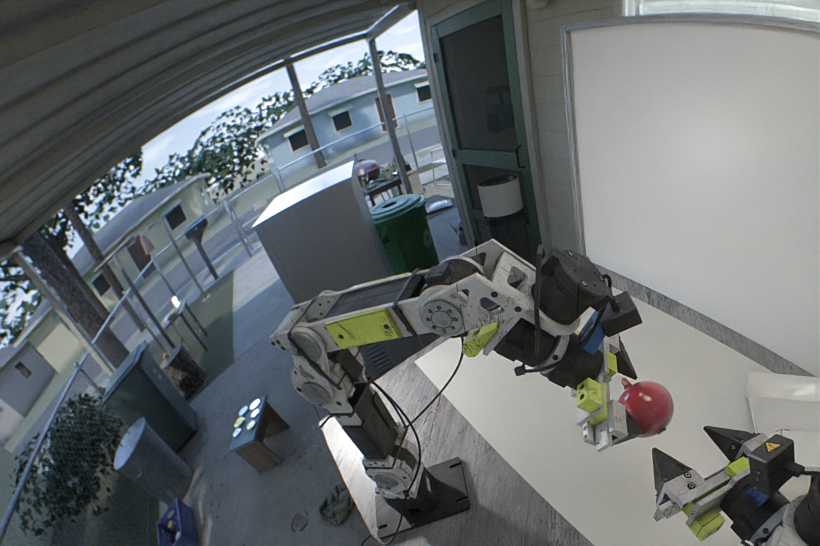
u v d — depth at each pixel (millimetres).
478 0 1111
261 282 3453
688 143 728
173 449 1719
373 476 550
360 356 427
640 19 539
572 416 828
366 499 693
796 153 588
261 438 1708
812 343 853
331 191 1161
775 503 362
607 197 1006
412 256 2577
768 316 901
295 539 1483
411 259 2588
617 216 1032
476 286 300
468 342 372
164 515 1281
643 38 586
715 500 378
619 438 423
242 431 1556
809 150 567
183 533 1251
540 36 1192
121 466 996
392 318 322
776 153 616
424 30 1457
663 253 1010
